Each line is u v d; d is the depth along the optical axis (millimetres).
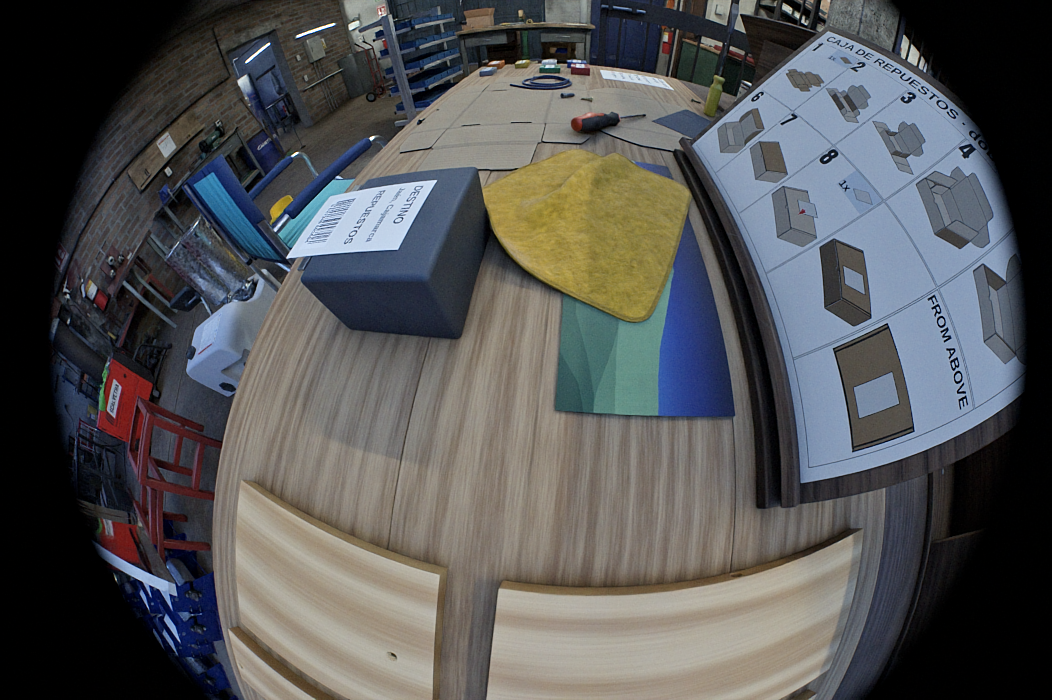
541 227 262
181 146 974
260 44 1952
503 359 205
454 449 176
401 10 2627
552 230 261
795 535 126
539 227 262
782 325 172
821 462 115
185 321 1278
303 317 231
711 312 215
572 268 236
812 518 129
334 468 167
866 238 108
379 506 156
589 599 117
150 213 908
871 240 104
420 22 1139
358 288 159
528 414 186
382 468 169
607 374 194
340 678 69
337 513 151
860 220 112
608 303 219
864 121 86
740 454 163
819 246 148
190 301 874
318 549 124
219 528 123
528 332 214
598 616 111
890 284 90
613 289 225
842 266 128
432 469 169
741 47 625
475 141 365
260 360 209
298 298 243
